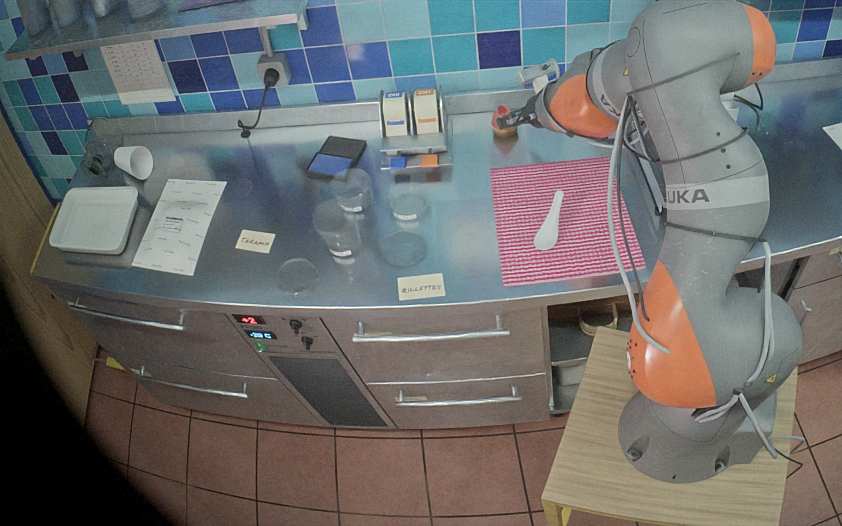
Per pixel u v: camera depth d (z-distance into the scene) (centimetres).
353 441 141.5
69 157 128.9
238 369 109.3
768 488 77.5
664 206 115.7
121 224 101.0
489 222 118.1
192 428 127.0
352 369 113.3
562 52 146.5
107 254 92.4
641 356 66.0
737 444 79.2
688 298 65.8
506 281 105.1
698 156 70.1
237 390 116.0
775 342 63.9
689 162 70.7
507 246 112.5
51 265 83.2
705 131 70.0
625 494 78.4
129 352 102.1
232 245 104.1
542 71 123.9
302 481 123.6
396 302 98.8
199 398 118.6
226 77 129.7
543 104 114.1
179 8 98.6
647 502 76.9
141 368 105.4
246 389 115.9
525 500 131.6
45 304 111.1
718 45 72.3
